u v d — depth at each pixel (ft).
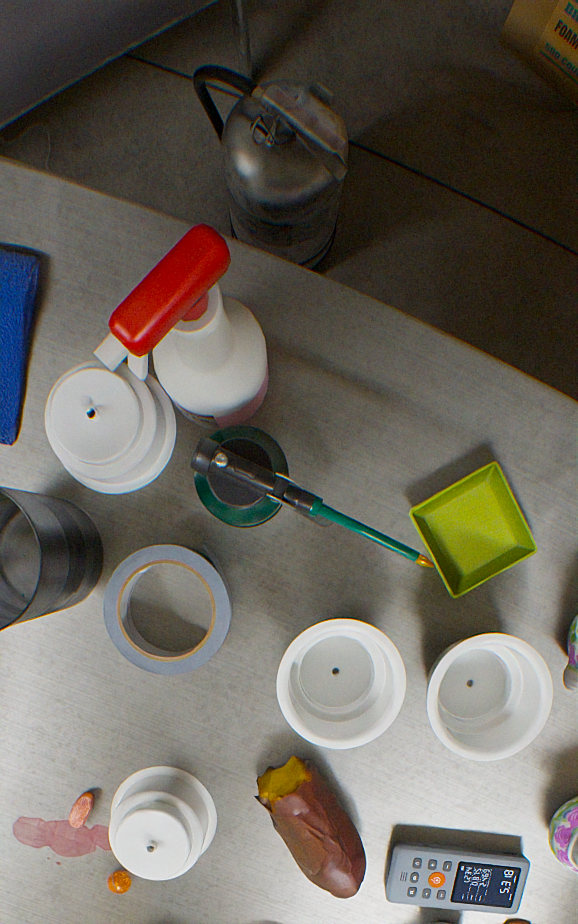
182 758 2.449
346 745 2.133
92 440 1.815
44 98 2.983
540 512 2.091
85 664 2.319
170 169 3.804
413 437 2.014
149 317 1.164
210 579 2.068
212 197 3.877
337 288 1.845
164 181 3.836
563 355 4.221
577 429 1.985
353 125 3.674
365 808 2.512
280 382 1.958
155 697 2.362
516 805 2.495
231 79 2.586
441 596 2.208
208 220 3.937
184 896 2.669
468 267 4.019
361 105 3.621
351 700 2.320
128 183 3.840
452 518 2.093
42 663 2.318
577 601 2.200
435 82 3.545
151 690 2.352
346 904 2.671
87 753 2.446
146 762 2.457
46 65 2.711
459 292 4.087
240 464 1.679
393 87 3.568
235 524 1.925
